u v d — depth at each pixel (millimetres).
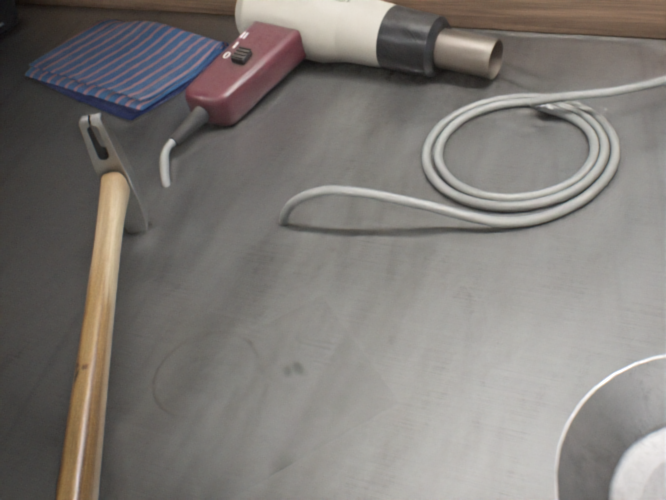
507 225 636
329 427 524
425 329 575
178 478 511
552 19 846
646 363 484
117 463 526
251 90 801
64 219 729
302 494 491
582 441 459
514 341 556
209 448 525
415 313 587
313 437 520
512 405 518
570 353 542
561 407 512
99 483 500
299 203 663
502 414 514
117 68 907
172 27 951
